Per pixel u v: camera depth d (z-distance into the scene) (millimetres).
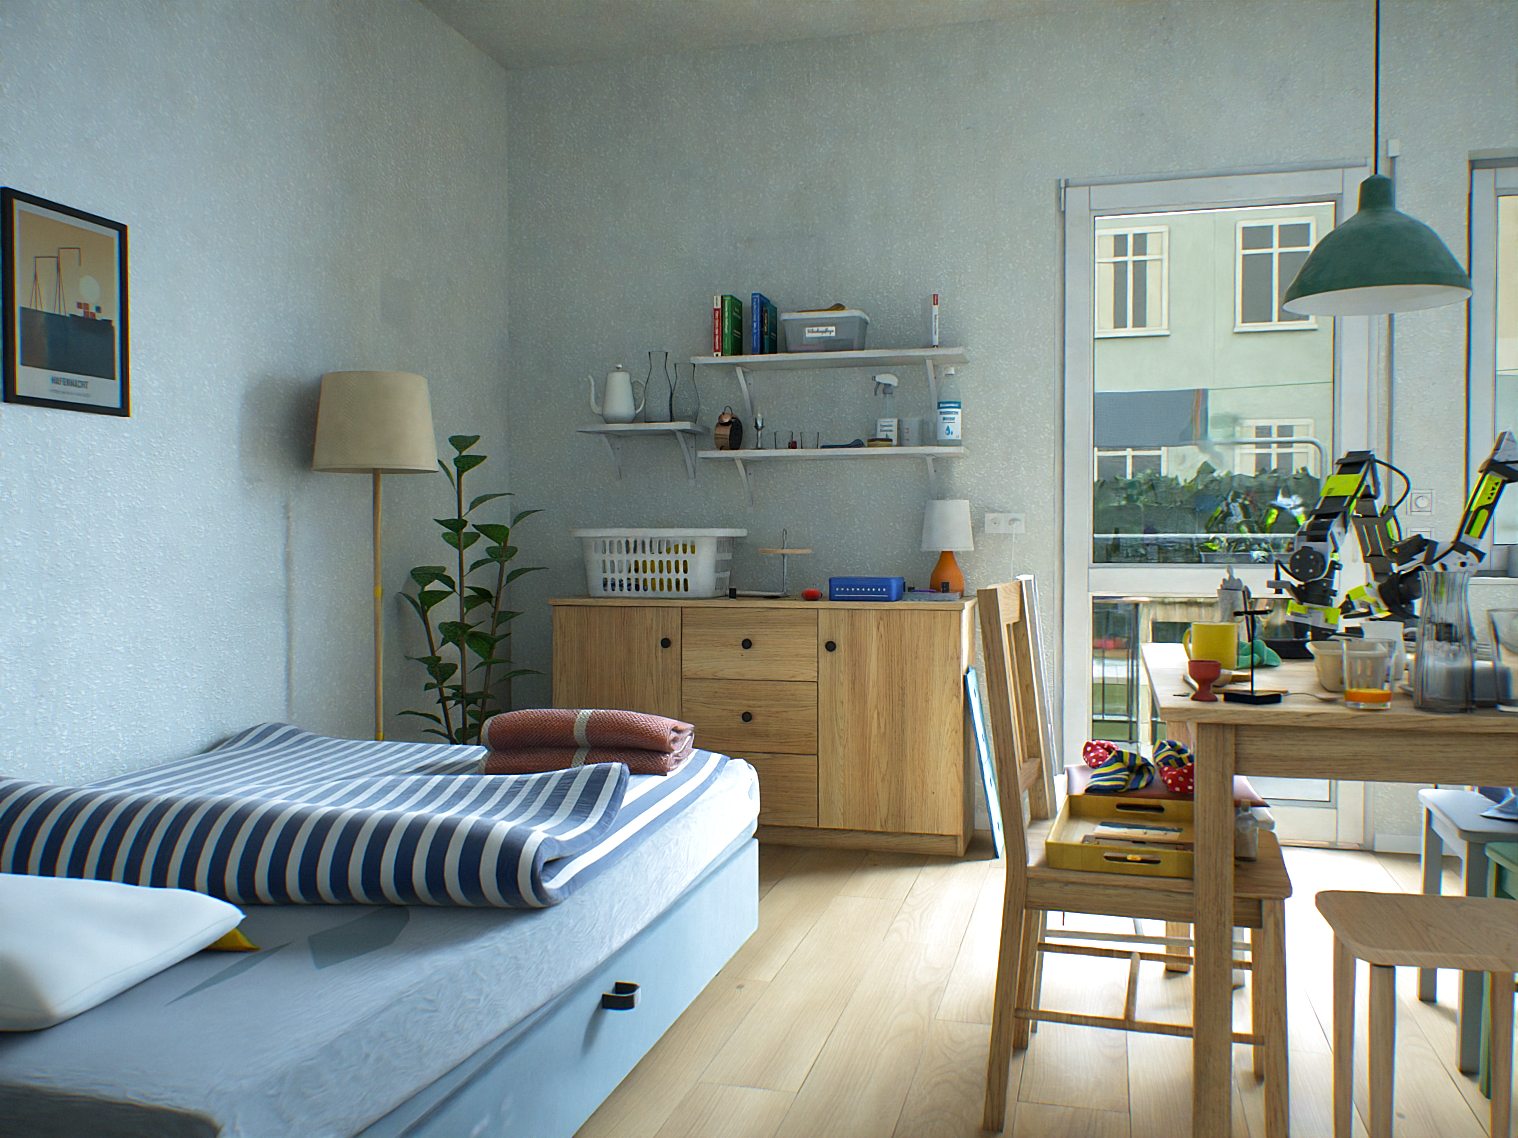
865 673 4109
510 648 4887
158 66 3063
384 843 1916
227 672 3313
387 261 4040
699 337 4670
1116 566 4307
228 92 3307
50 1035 1445
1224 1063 2000
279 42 3509
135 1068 1357
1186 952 2979
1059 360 4346
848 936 3259
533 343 4838
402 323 4128
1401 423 4081
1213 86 4199
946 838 4088
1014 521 4331
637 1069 2448
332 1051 1414
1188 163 4225
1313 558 2643
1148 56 4248
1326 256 2345
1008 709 2166
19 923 1529
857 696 4118
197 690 3204
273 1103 1305
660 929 2433
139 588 3010
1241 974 2895
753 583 4641
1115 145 4282
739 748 4223
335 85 3764
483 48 4618
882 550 4517
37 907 1577
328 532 3740
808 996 2835
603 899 2129
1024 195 4362
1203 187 4196
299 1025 1475
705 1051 2533
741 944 2977
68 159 2799
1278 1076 2042
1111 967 3021
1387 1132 1786
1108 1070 2439
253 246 3406
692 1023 2679
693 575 4298
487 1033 1725
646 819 2411
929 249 4449
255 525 3419
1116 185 4265
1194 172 4221
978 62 4390
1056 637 4372
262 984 1610
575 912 2022
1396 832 4114
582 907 2049
